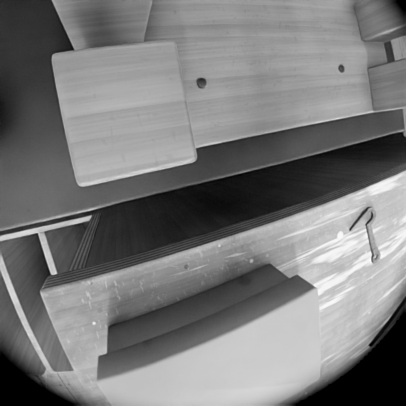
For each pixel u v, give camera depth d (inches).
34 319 15.75
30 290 16.62
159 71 3.03
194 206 13.09
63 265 16.72
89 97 2.82
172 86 3.08
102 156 2.90
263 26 6.91
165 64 3.04
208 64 6.51
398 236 10.11
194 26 6.35
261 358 5.68
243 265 7.79
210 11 6.45
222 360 5.36
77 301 6.44
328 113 7.72
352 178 12.26
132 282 6.84
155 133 3.06
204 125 6.58
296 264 8.39
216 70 6.58
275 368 5.86
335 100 7.78
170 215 12.34
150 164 3.06
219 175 7.38
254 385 5.72
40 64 5.88
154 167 3.09
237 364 5.49
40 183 6.05
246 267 7.82
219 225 9.84
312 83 7.48
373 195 9.34
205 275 7.44
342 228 8.92
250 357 5.58
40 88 5.92
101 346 6.68
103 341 6.69
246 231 7.80
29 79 5.83
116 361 5.12
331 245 8.82
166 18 6.14
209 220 10.61
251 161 7.65
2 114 5.70
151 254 7.41
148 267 6.94
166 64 3.04
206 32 6.45
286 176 15.76
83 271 6.99
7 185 5.83
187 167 7.09
